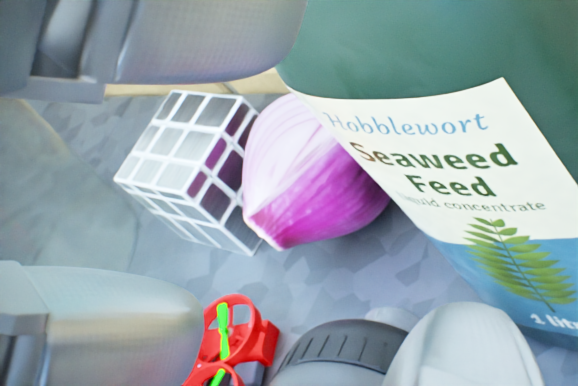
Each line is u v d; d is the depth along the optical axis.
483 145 0.293
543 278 0.349
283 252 0.519
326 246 0.505
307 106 0.323
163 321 0.161
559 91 0.278
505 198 0.314
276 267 0.516
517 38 0.265
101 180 0.609
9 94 0.127
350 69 0.287
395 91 0.286
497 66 0.268
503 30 0.263
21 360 0.146
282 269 0.513
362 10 0.266
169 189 0.501
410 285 0.462
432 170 0.316
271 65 0.152
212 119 0.516
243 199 0.521
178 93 0.547
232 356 0.466
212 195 0.507
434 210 0.341
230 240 0.523
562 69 0.275
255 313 0.475
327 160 0.451
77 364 0.150
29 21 0.115
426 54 0.270
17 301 0.145
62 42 0.134
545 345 0.407
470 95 0.276
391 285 0.468
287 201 0.459
